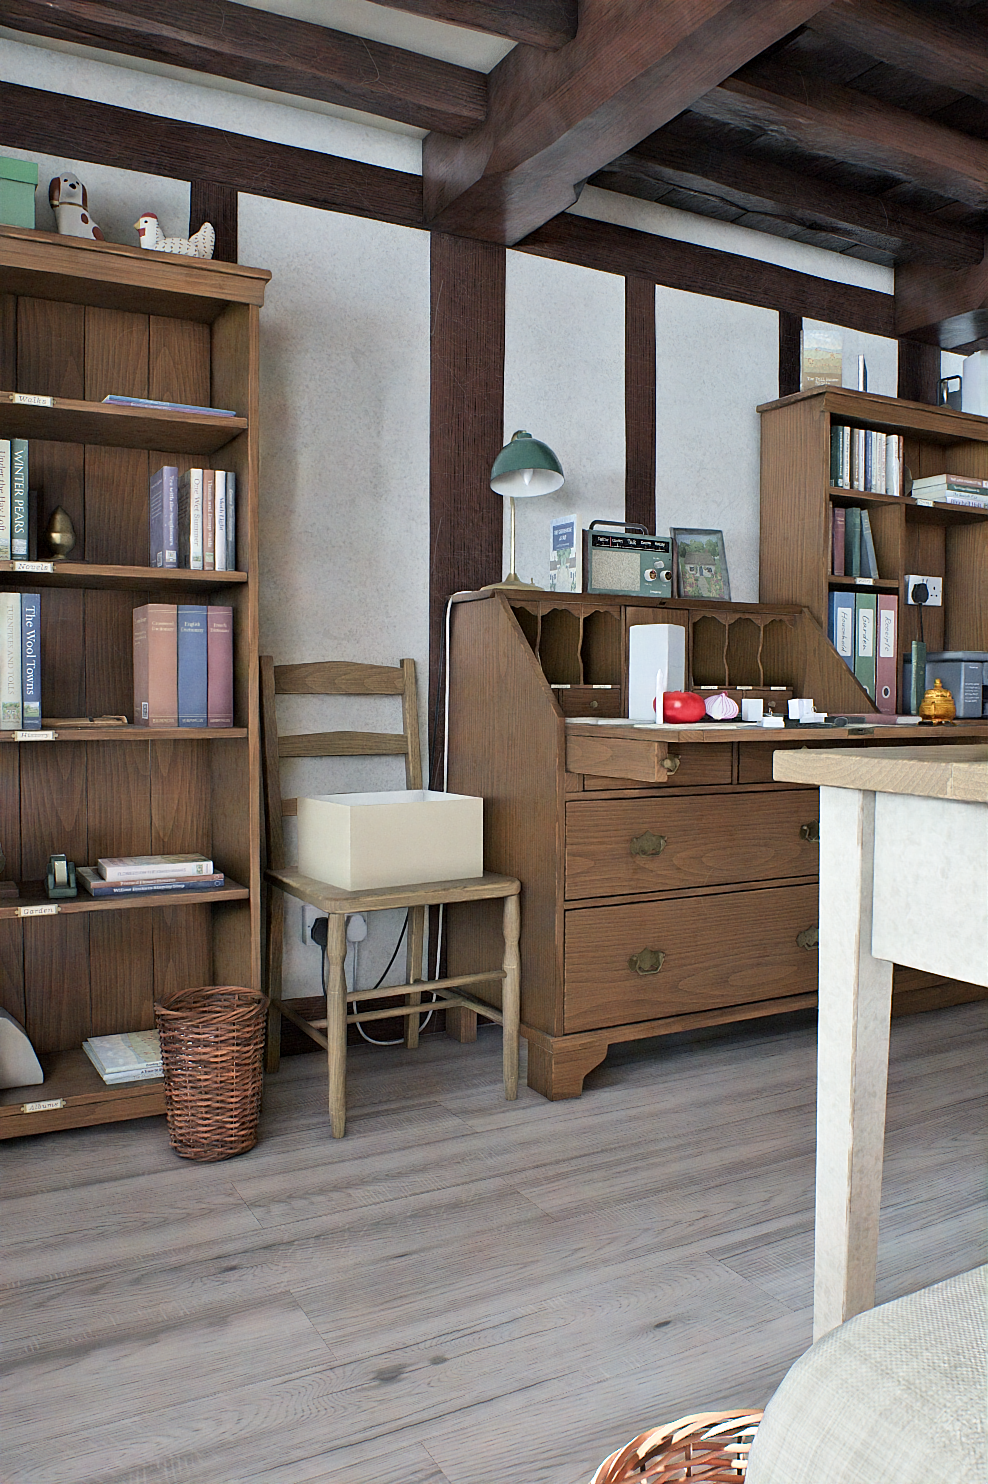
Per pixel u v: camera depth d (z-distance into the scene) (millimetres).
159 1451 1197
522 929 2396
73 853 2287
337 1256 1639
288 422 2491
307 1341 1417
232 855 2283
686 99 2027
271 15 2101
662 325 2969
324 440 2533
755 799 2518
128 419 2055
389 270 2589
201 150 2362
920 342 3438
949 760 757
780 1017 2878
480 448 2719
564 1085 2289
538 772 2326
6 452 1989
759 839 2529
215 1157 1975
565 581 2612
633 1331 1444
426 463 2657
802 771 857
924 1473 307
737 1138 2088
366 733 2528
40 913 1992
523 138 2238
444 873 2251
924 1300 375
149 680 2130
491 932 2520
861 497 2994
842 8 1929
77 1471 1160
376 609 2613
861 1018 853
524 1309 1498
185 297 2210
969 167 2543
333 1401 1293
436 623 2683
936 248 3013
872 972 855
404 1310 1494
